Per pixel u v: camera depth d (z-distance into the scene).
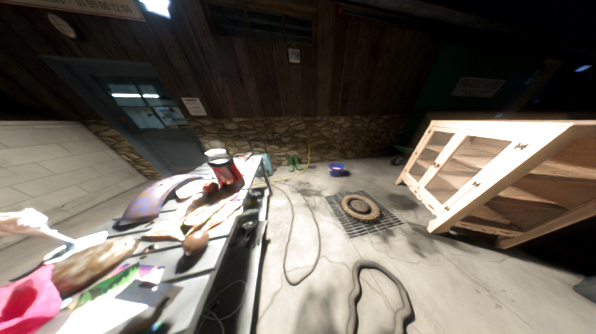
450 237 0.951
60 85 1.218
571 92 3.471
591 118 3.418
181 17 1.161
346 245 0.907
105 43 1.141
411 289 0.668
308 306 0.615
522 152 0.555
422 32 1.725
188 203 0.521
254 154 1.991
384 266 0.774
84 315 0.224
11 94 1.178
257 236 0.818
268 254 0.857
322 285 0.692
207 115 1.665
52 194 1.165
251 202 1.129
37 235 0.288
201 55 1.326
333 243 0.924
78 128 1.386
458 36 1.810
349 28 1.495
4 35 1.002
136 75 1.399
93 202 1.396
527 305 0.603
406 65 1.926
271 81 1.620
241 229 0.874
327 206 1.317
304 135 2.207
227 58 1.395
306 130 2.159
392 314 0.584
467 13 1.435
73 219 1.210
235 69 1.465
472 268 0.755
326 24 1.431
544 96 3.274
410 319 0.569
